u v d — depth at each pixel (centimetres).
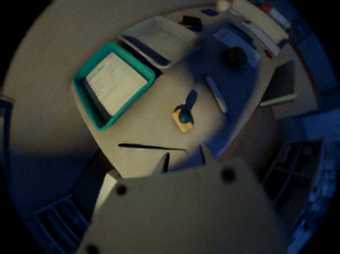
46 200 40.0
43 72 12.4
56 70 17.4
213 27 29.2
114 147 25.0
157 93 26.2
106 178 42.2
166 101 26.0
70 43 15.0
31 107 13.5
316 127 60.7
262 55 28.7
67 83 26.0
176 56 27.0
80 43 18.5
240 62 21.8
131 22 26.0
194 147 25.2
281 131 101.2
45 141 28.4
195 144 25.3
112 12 16.5
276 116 97.4
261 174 96.4
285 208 43.0
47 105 21.8
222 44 28.2
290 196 47.0
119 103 24.9
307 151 45.4
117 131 25.3
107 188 41.8
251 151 98.7
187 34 25.3
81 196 91.6
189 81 26.5
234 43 28.2
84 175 94.5
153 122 25.6
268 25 26.0
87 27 15.3
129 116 25.7
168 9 28.3
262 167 97.1
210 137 25.4
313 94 28.5
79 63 24.8
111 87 25.3
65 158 52.9
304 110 47.7
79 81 24.7
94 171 95.3
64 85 25.2
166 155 11.3
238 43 28.3
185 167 24.8
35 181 23.6
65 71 21.5
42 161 29.5
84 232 63.8
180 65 27.0
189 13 30.1
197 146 25.2
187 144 25.2
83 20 11.6
